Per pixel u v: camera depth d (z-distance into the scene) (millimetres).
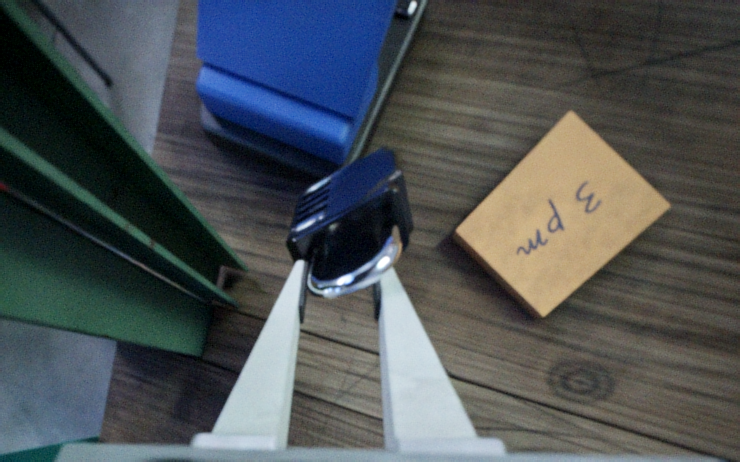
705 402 217
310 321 266
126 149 130
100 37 1183
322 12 181
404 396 104
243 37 199
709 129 195
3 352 1527
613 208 203
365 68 186
